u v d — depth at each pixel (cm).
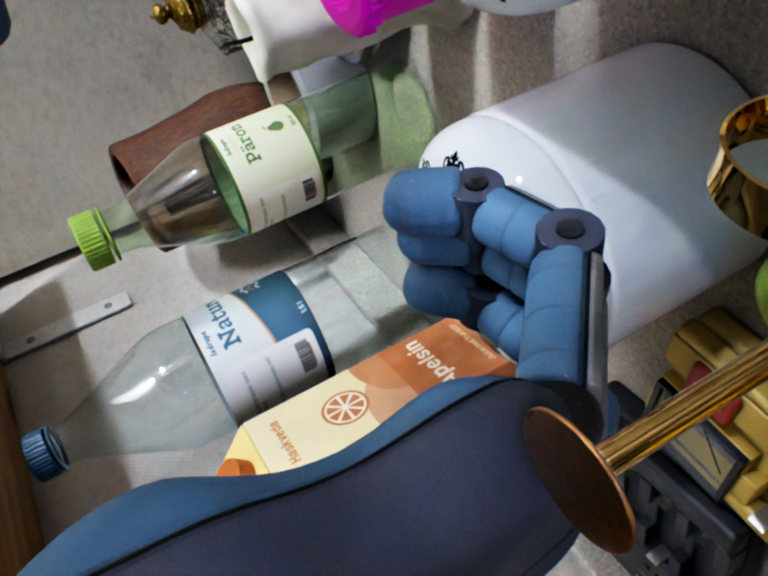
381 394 44.4
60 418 63.5
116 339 69.9
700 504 33.8
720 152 11.7
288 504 9.7
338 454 10.7
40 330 71.6
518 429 10.3
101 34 69.0
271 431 44.2
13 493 52.7
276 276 51.3
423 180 15.0
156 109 75.7
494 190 14.7
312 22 33.3
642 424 8.6
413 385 44.4
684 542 37.6
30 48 66.7
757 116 12.5
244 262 75.8
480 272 16.8
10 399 65.3
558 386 11.3
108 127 74.2
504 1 18.4
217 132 42.9
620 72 25.3
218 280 74.3
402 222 15.2
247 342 47.8
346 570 9.4
